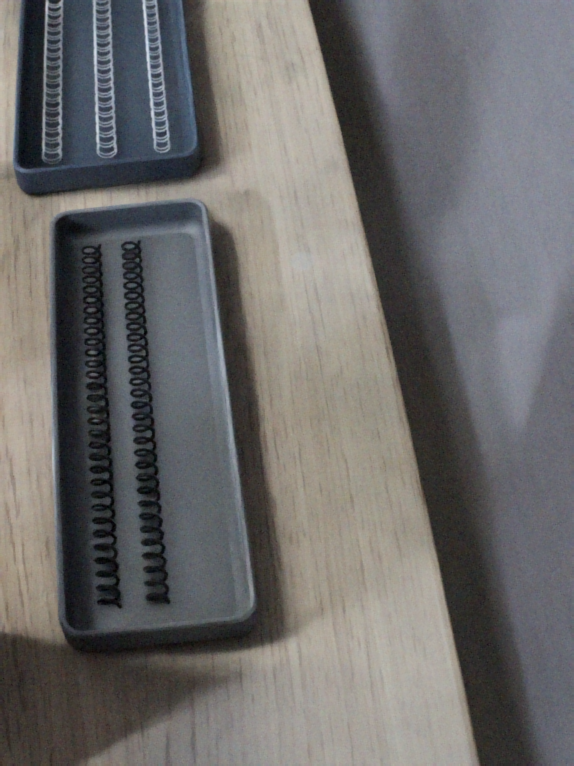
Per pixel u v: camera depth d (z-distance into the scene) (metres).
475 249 0.507
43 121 0.638
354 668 0.471
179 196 0.621
